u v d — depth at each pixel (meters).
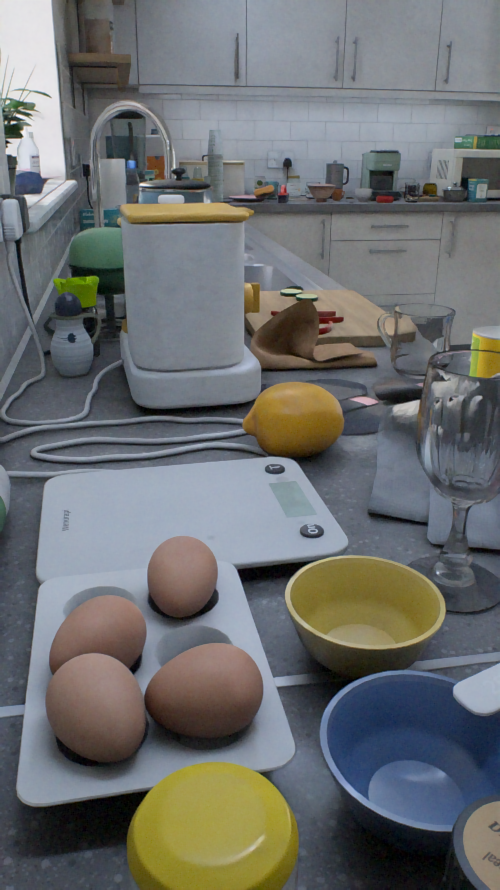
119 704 0.314
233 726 0.326
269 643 0.438
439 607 0.406
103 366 0.969
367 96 3.672
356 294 1.349
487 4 3.592
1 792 0.335
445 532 0.545
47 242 1.492
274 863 0.241
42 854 0.306
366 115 3.998
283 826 0.253
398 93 3.691
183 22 3.401
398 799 0.327
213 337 0.775
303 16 3.476
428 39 3.610
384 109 4.002
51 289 1.461
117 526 0.533
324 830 0.318
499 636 0.446
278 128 3.948
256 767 0.318
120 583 0.450
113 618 0.366
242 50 3.490
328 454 0.703
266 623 0.456
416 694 0.353
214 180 3.517
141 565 0.484
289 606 0.405
